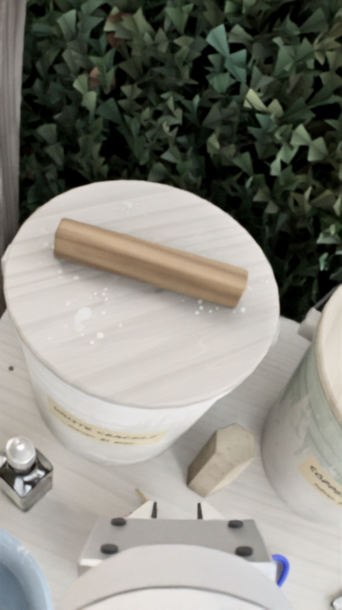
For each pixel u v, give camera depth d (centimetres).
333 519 62.1
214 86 78.0
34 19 77.5
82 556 16.0
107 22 72.8
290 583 60.7
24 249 50.3
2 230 88.6
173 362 46.6
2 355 70.9
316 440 53.5
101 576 12.8
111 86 88.9
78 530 60.0
